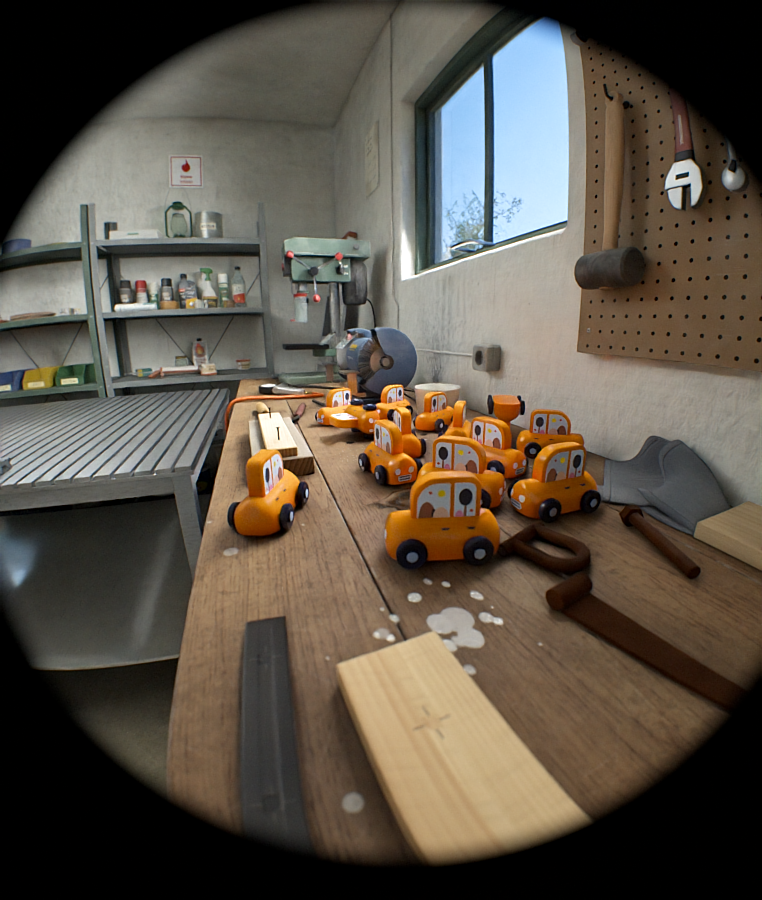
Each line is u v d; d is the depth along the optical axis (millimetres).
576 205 664
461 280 1076
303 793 165
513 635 272
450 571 352
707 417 495
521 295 844
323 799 162
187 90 1715
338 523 441
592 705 210
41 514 1750
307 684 232
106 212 1985
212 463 2564
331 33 1403
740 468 456
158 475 822
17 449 952
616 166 506
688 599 295
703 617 272
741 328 417
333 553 381
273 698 215
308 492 500
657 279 517
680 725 186
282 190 2311
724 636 249
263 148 2206
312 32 1383
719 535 360
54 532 1589
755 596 286
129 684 1103
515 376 896
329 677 238
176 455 912
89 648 966
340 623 287
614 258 514
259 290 2413
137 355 2244
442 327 1214
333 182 2406
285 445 591
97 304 1780
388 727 187
